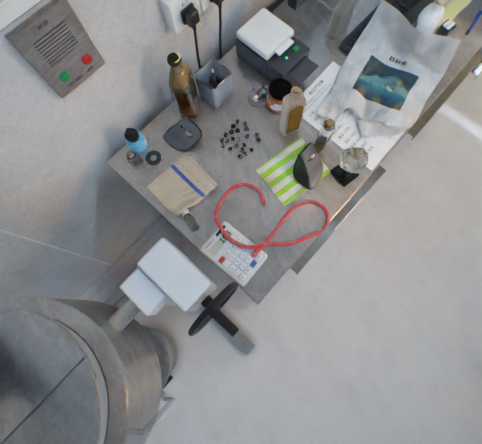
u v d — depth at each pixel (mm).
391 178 1819
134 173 1018
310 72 1044
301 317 1628
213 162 1029
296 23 1167
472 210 1776
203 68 1014
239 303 1642
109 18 762
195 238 967
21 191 900
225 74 1033
